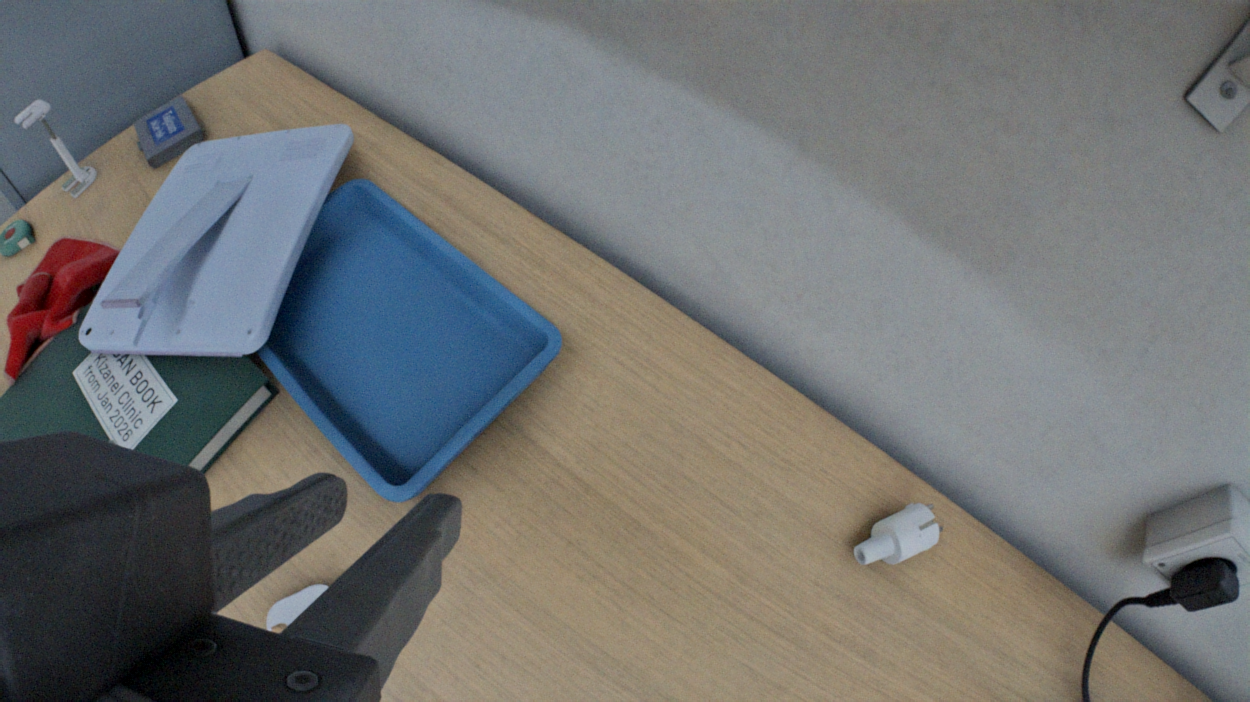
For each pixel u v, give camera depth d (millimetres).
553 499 322
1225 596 186
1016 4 157
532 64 343
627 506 329
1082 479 291
